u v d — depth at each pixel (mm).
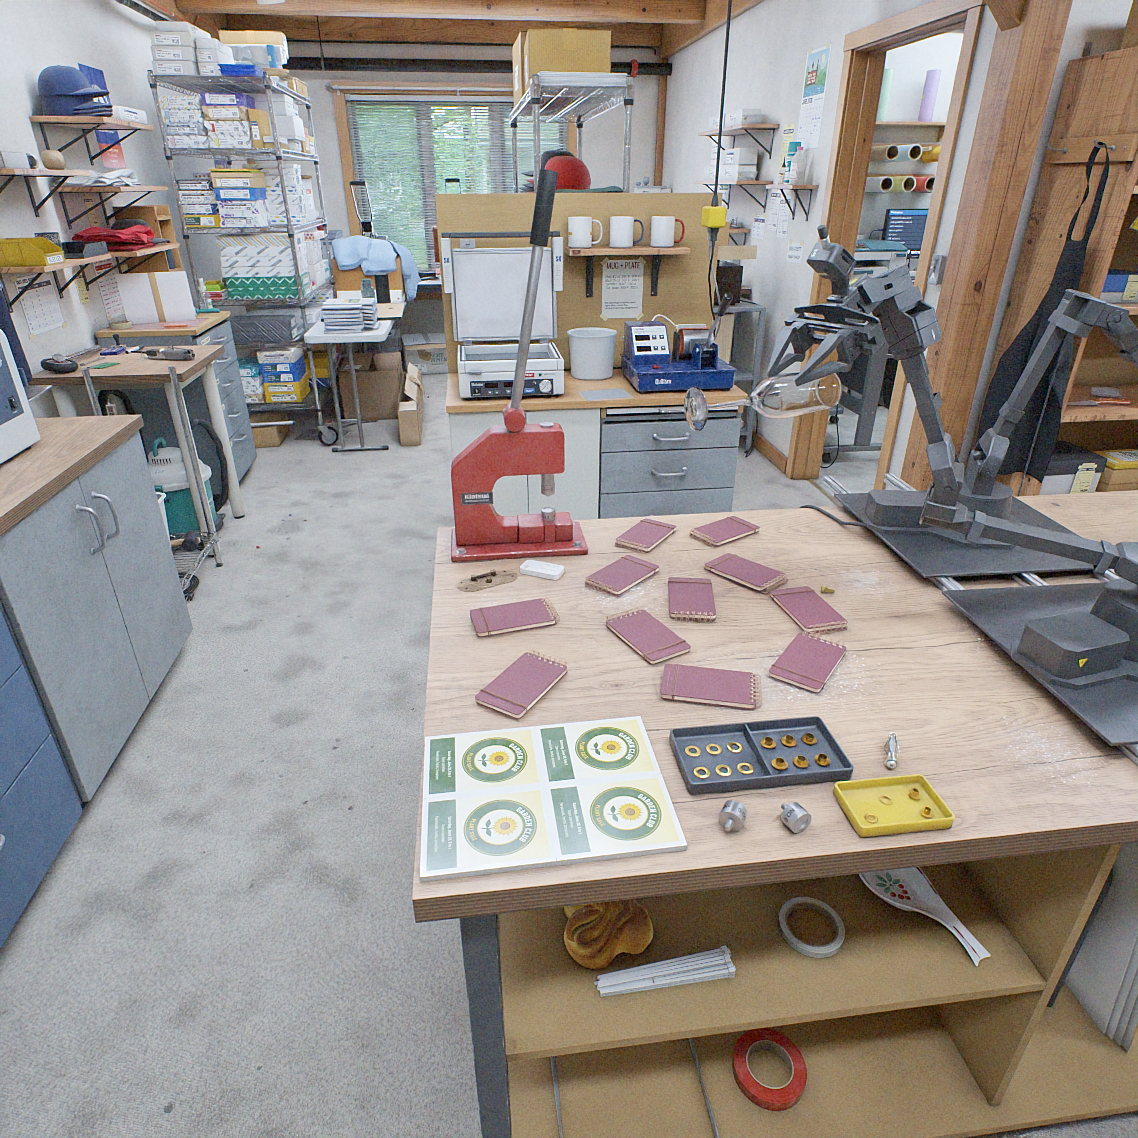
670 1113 1241
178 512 3334
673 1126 1224
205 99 3926
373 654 2678
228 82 3860
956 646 1135
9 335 2716
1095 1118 1347
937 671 1077
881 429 5099
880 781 863
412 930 1689
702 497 2648
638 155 6579
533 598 1269
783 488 4121
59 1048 1460
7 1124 1342
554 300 2595
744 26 4549
